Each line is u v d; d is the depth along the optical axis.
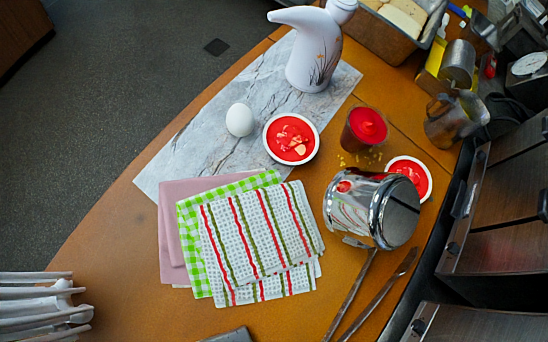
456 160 0.469
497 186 0.342
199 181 0.348
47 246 0.982
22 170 1.061
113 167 1.182
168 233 0.321
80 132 1.201
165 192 0.336
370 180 0.300
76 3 1.496
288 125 0.380
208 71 1.459
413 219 0.301
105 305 0.286
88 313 0.268
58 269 0.285
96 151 1.189
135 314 0.291
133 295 0.299
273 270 0.331
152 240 0.329
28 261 0.928
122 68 1.372
